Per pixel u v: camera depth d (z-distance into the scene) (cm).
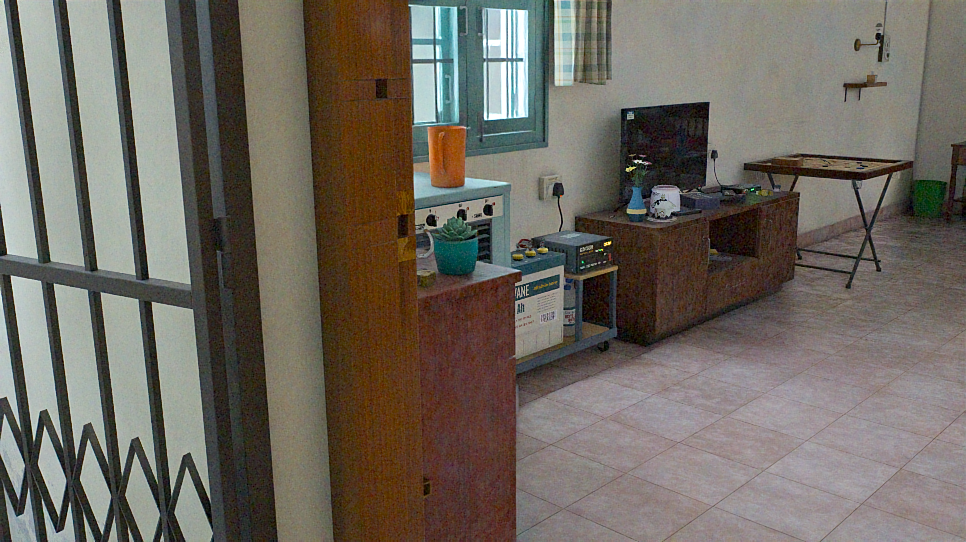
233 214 107.7
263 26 109.4
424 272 155.4
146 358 115.8
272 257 115.5
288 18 111.8
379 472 125.5
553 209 396.2
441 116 342.1
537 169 384.2
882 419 311.9
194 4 100.6
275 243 115.5
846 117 609.8
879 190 674.2
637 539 236.5
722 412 319.8
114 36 106.2
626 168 383.1
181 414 135.4
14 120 164.8
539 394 339.2
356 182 114.7
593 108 405.9
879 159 517.8
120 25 106.4
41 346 176.4
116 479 125.3
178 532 121.2
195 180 103.4
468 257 160.3
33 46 151.8
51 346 126.4
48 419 132.1
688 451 288.7
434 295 149.2
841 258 557.8
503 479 171.3
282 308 117.8
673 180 431.7
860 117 627.0
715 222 459.9
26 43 153.9
